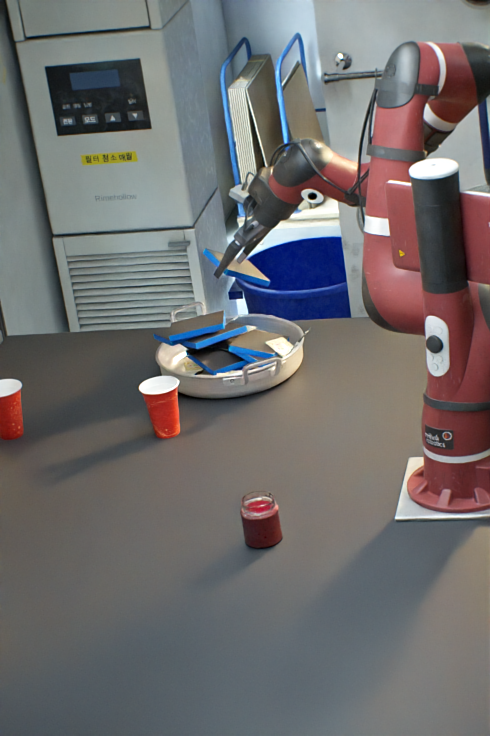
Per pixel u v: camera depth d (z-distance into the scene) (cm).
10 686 287.8
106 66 465.3
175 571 313.8
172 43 467.1
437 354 311.1
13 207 472.2
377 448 345.9
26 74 470.8
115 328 498.1
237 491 337.7
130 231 518.6
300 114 682.4
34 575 319.3
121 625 300.0
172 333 386.3
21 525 337.2
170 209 479.2
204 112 496.2
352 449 347.0
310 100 701.8
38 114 475.0
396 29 434.2
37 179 490.9
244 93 657.1
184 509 334.1
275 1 698.7
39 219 491.1
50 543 329.3
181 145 471.8
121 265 523.8
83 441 366.7
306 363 386.8
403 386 369.6
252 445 354.5
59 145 477.6
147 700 278.9
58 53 466.5
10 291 467.6
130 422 371.9
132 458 356.5
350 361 384.6
